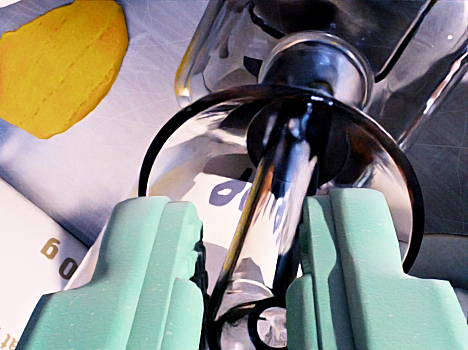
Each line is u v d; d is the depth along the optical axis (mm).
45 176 315
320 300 76
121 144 299
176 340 73
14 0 153
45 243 310
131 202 98
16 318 279
